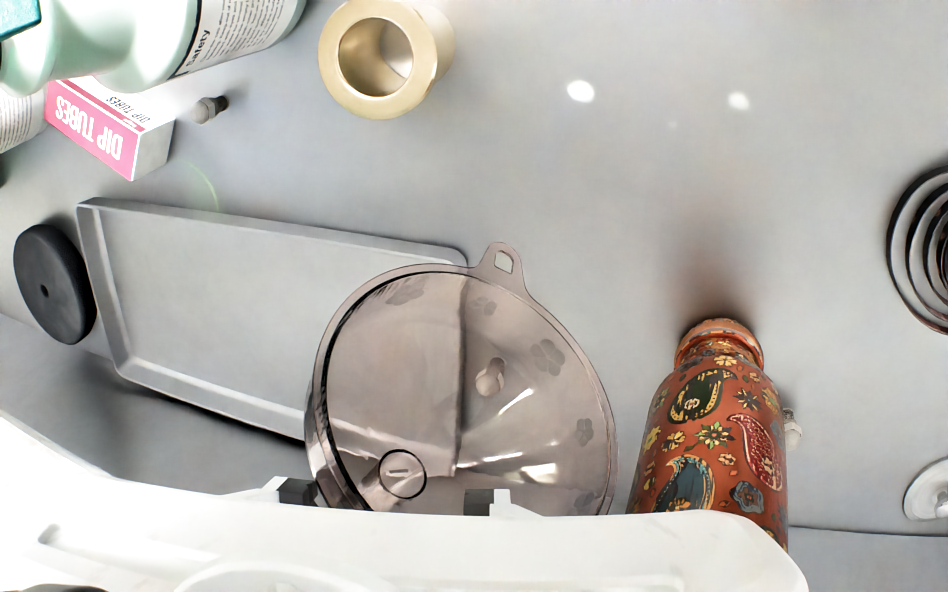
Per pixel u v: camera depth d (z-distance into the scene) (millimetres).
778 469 235
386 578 116
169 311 489
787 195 309
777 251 325
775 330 348
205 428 492
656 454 256
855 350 336
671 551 125
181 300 477
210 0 244
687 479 226
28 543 100
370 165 374
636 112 314
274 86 366
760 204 316
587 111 322
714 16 276
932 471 349
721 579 105
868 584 353
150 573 106
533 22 306
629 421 410
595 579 115
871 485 377
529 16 305
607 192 341
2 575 85
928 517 366
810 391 359
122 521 124
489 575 117
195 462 456
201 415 505
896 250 299
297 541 129
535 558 125
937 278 296
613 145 327
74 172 456
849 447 369
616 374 396
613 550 128
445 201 372
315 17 336
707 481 220
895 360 329
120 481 150
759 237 325
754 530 125
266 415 496
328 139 374
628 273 360
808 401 363
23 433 470
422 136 356
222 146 398
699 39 285
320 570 90
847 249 310
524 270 379
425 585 116
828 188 298
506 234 371
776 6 262
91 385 523
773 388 284
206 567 92
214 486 437
